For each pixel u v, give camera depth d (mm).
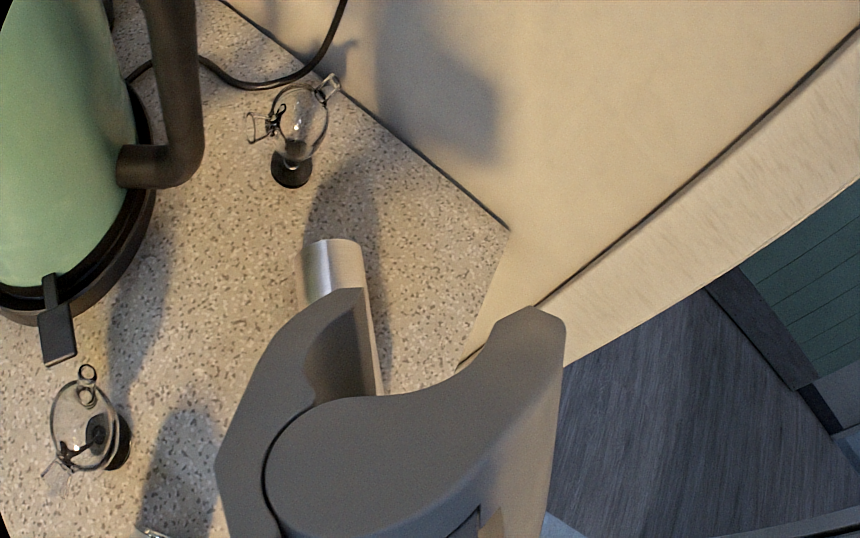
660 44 259
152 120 322
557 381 144
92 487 228
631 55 274
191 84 197
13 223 178
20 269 203
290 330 160
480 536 142
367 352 206
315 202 358
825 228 1458
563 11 276
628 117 305
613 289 407
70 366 245
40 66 147
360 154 389
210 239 315
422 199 399
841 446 2270
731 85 250
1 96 134
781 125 237
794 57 214
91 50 183
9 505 194
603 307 429
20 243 190
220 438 276
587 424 1502
